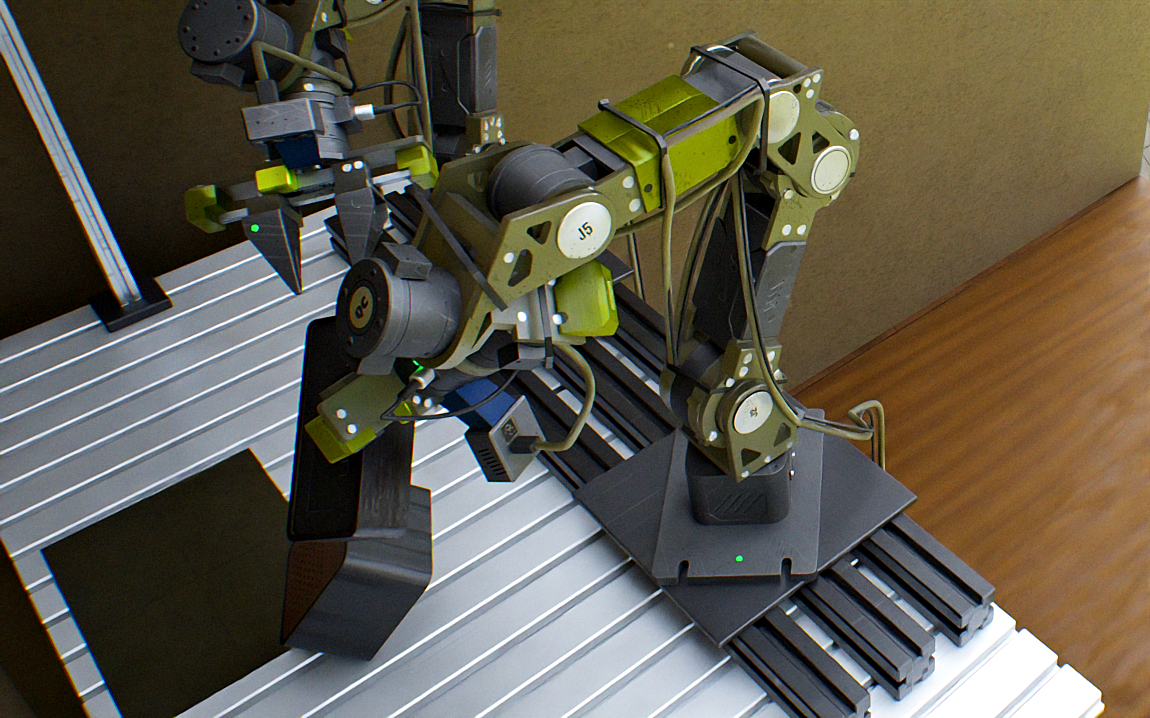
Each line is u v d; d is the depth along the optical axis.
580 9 1.624
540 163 0.757
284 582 1.021
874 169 2.197
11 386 1.195
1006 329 2.453
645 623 0.998
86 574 1.023
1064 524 2.064
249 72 0.876
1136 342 2.432
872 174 2.199
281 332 1.275
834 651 0.996
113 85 1.267
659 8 1.713
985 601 0.981
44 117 1.153
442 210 0.754
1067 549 2.022
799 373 2.296
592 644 0.990
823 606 0.974
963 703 0.948
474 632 0.988
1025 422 2.250
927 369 2.356
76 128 1.259
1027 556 2.009
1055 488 2.126
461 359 0.738
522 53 1.590
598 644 0.996
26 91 1.130
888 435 2.216
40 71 1.215
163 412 1.173
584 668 0.964
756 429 0.957
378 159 0.932
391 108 0.950
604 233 0.760
